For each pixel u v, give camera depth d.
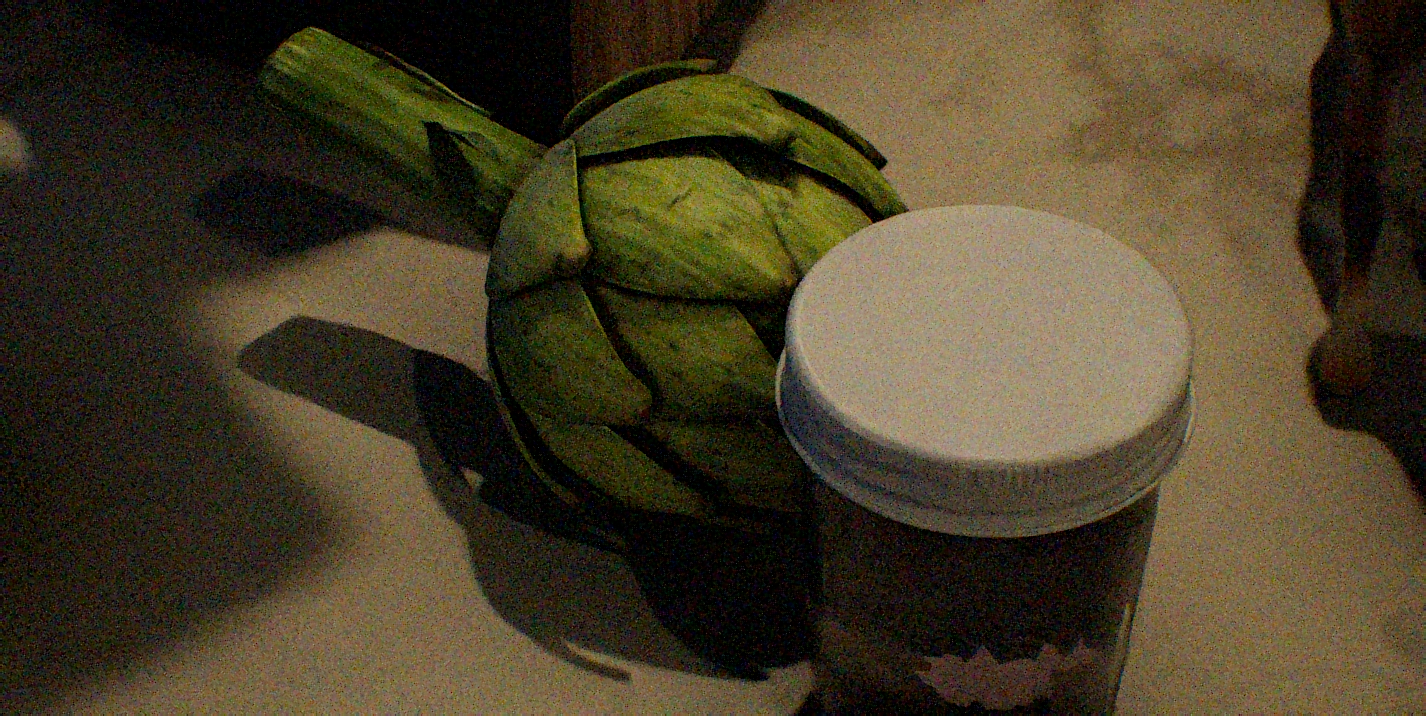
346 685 0.655
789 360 0.580
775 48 0.812
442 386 0.721
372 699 0.652
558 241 0.634
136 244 0.759
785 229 0.635
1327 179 0.771
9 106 0.798
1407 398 0.714
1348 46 0.810
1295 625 0.664
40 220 0.766
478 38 0.763
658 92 0.652
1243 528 0.685
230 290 0.746
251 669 0.659
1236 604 0.669
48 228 0.763
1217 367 0.723
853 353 0.578
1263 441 0.705
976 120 0.790
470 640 0.664
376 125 0.684
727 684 0.654
